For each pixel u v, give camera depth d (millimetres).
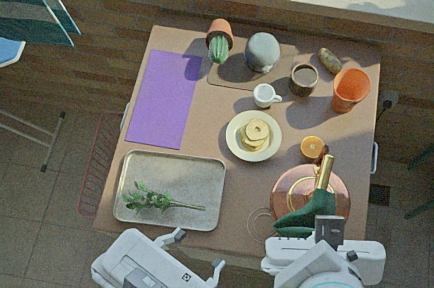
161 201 996
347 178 1047
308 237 694
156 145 1059
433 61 1224
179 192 1023
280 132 1060
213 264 526
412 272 1856
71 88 1838
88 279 1815
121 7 1232
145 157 1050
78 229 1883
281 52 1153
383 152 1929
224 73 1128
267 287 1822
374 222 1922
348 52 1162
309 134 1081
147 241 518
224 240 991
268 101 1051
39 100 2034
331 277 454
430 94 1395
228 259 1191
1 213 1896
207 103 1103
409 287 1836
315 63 1148
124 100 1867
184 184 1030
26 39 759
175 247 1101
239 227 1002
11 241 1858
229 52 1149
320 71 1141
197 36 1167
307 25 1169
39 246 1854
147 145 1062
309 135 1081
